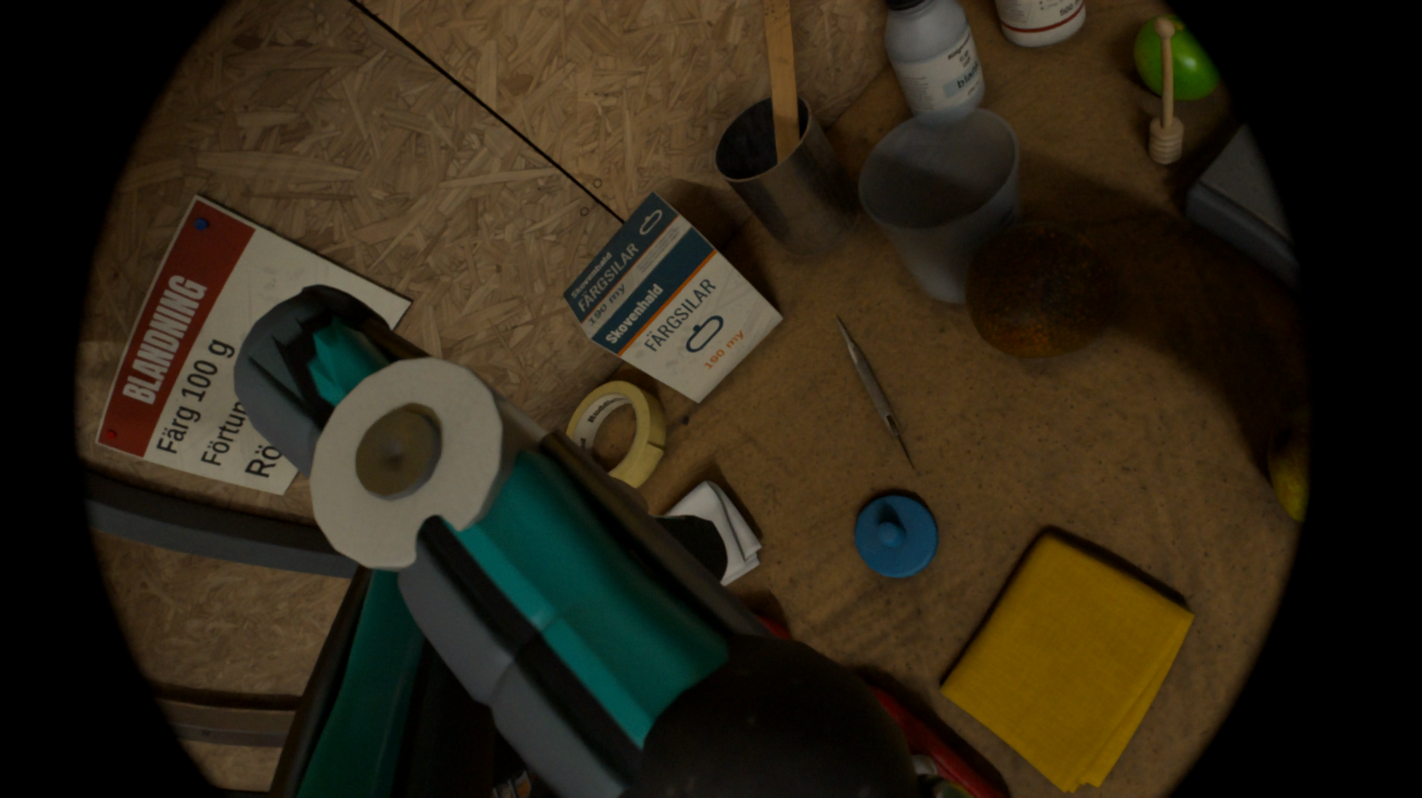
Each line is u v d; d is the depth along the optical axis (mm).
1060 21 347
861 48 443
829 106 465
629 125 390
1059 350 259
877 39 445
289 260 323
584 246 433
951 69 355
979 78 372
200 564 418
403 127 317
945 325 351
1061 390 297
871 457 350
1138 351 279
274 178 295
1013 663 260
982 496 304
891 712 277
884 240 401
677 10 354
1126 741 219
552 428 537
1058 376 300
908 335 364
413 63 298
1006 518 292
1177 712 213
